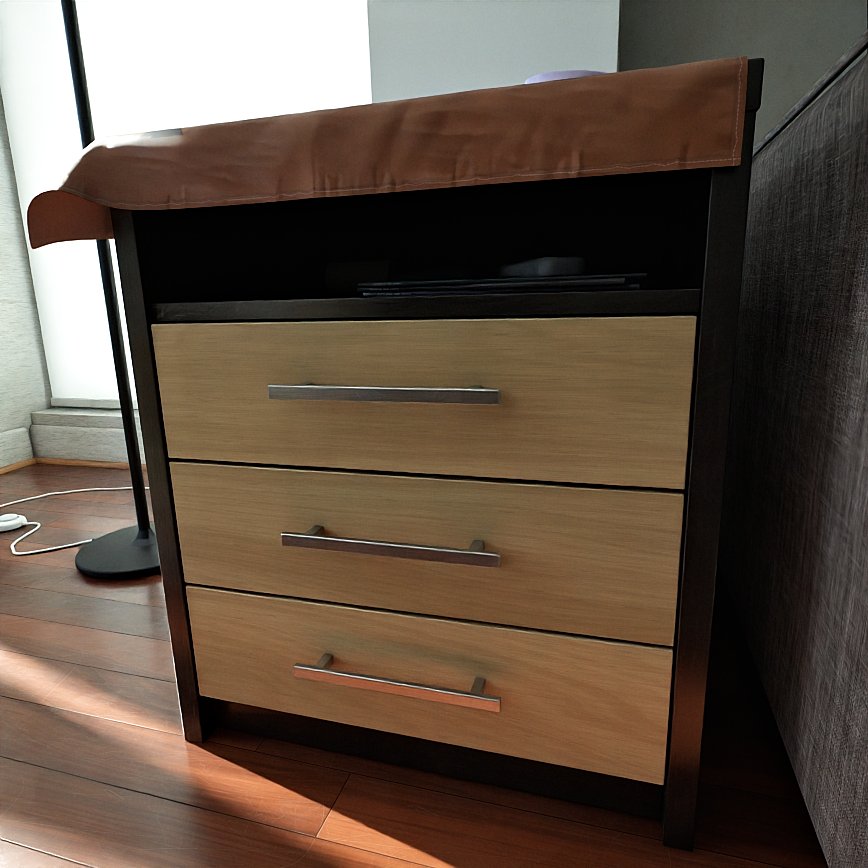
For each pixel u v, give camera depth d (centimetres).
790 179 63.3
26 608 103.1
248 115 160.1
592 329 47.7
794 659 55.7
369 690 62.0
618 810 59.6
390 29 91.3
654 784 57.2
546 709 56.6
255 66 156.6
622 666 53.4
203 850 57.0
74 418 191.9
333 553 59.5
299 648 63.4
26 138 181.7
